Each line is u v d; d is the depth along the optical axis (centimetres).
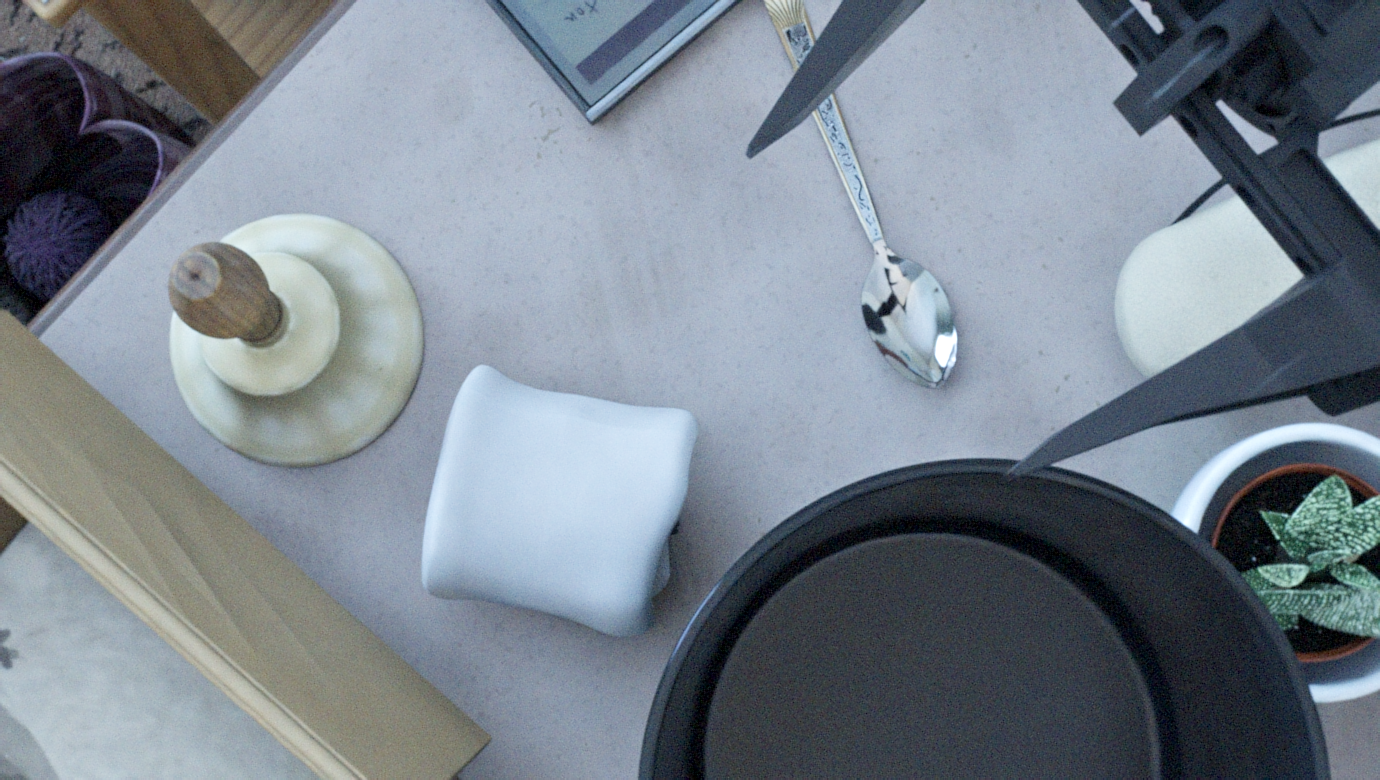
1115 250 77.7
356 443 77.0
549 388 77.6
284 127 78.5
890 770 75.0
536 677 76.8
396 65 78.6
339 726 63.5
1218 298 73.7
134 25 88.4
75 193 140.2
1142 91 51.4
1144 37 52.0
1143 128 52.9
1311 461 75.3
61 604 75.4
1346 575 69.2
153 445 71.8
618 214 78.1
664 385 77.6
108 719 75.0
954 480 62.3
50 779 74.9
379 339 76.0
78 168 151.4
